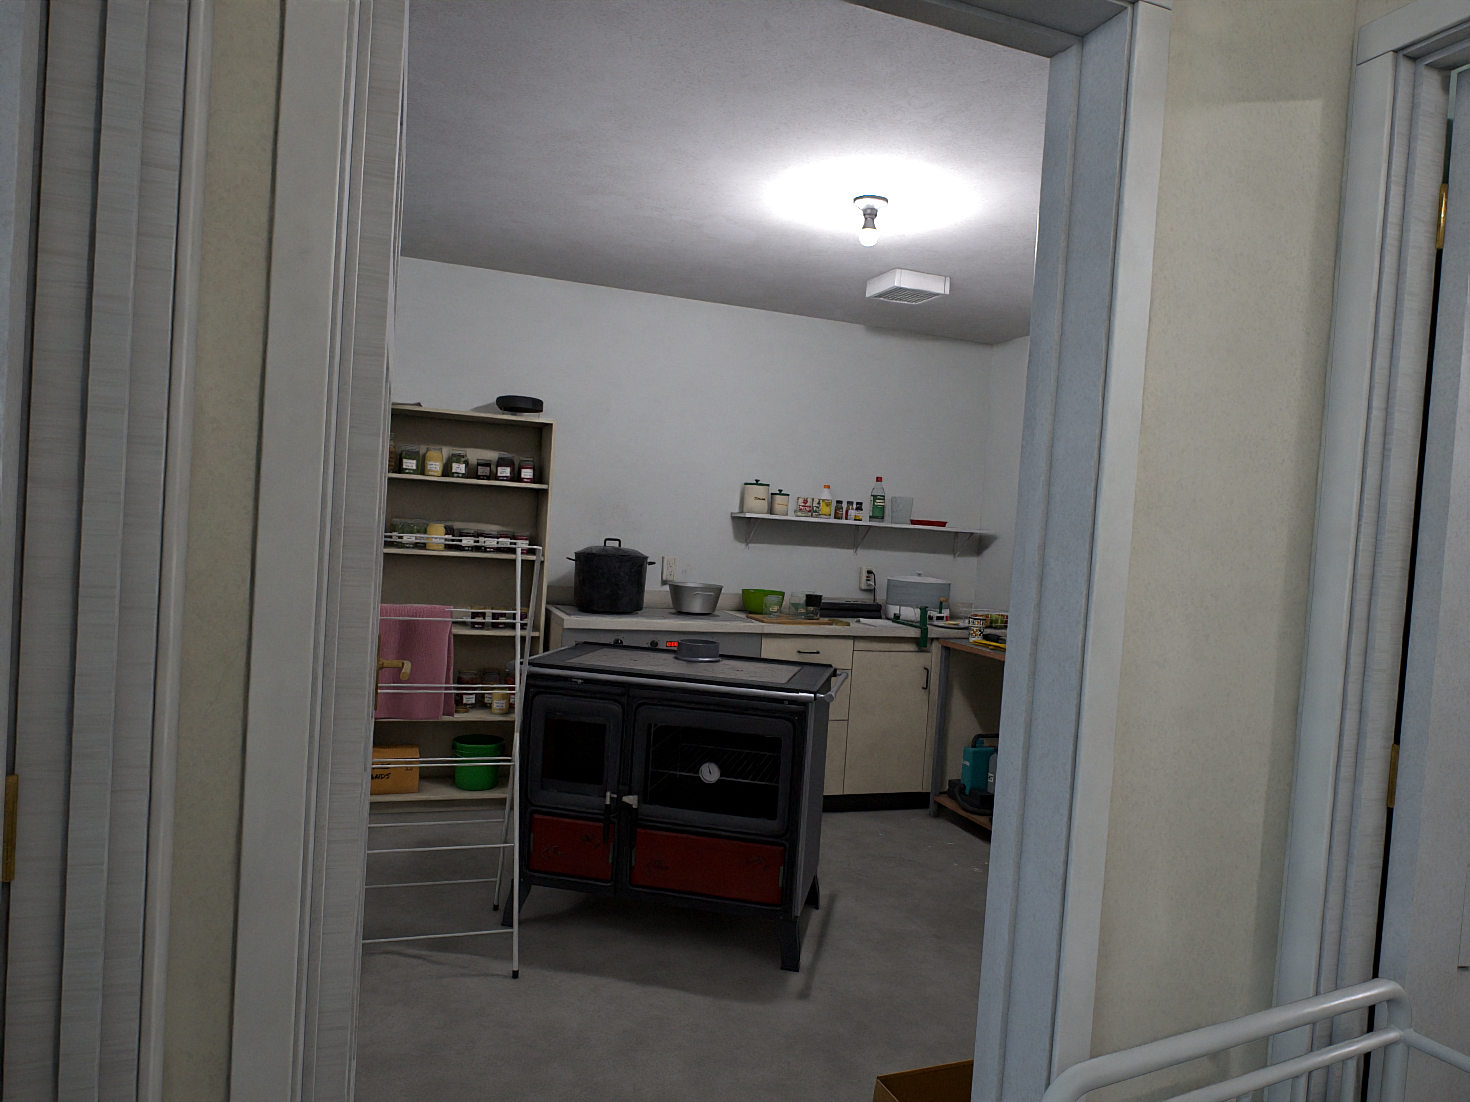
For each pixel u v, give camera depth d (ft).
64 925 2.722
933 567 17.782
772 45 7.329
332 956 3.747
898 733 15.451
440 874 11.688
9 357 2.529
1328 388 4.623
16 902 2.711
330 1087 3.769
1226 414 4.438
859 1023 8.811
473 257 14.195
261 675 3.087
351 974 3.785
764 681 10.115
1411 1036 4.115
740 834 9.820
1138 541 4.303
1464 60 4.371
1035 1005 4.373
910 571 17.622
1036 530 4.482
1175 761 4.442
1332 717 4.474
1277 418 4.545
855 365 17.032
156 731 2.825
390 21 3.643
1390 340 4.426
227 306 3.034
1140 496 4.293
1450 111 4.835
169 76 2.733
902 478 17.467
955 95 7.954
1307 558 4.657
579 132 9.260
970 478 17.952
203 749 3.076
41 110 2.650
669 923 10.721
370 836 12.838
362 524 3.703
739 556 16.477
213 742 3.085
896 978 9.755
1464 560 4.453
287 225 3.044
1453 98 4.838
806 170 9.856
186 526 2.953
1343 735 4.461
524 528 15.206
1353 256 4.493
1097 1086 3.249
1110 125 4.210
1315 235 4.568
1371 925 4.586
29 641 2.689
